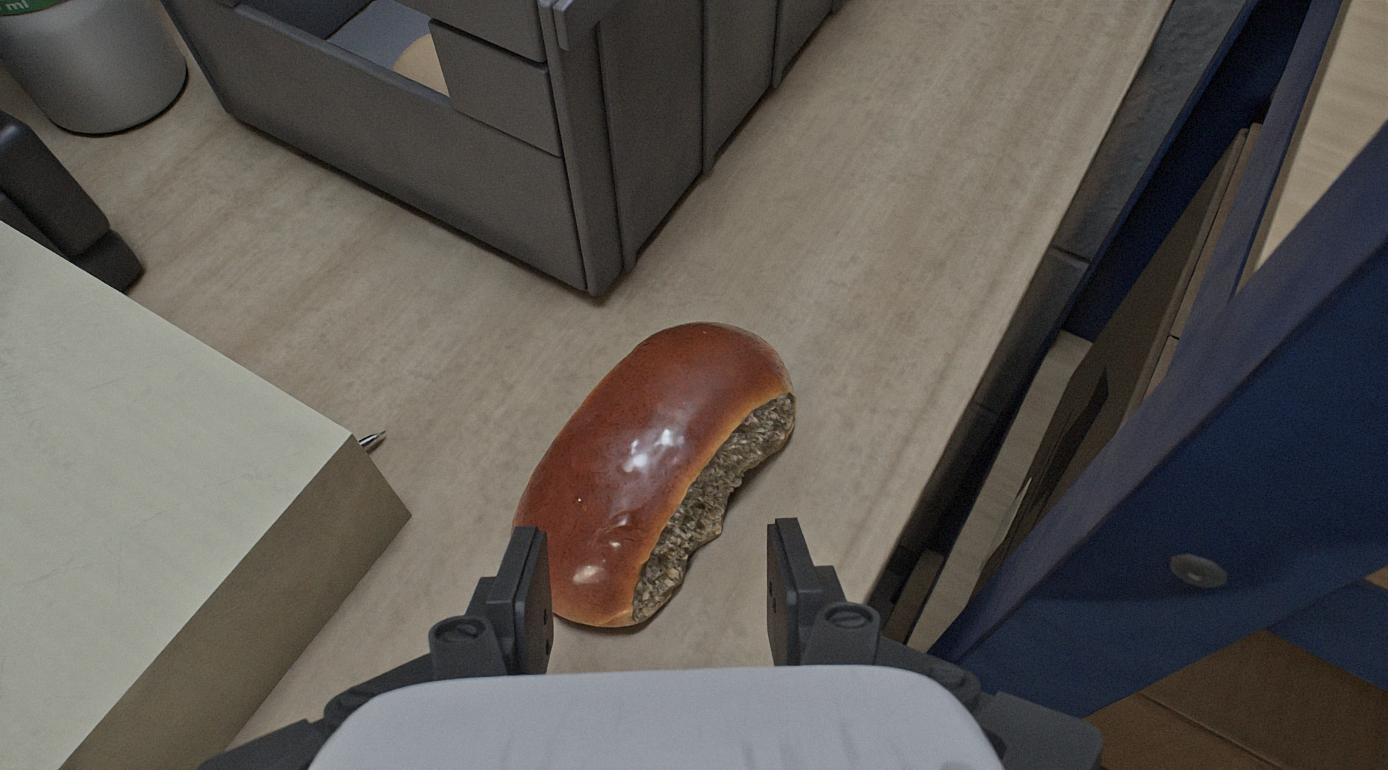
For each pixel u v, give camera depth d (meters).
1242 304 0.148
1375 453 0.121
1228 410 0.130
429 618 0.298
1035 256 0.373
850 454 0.328
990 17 0.446
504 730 0.130
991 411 0.837
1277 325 0.123
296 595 0.274
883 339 0.352
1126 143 0.550
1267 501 0.140
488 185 0.328
